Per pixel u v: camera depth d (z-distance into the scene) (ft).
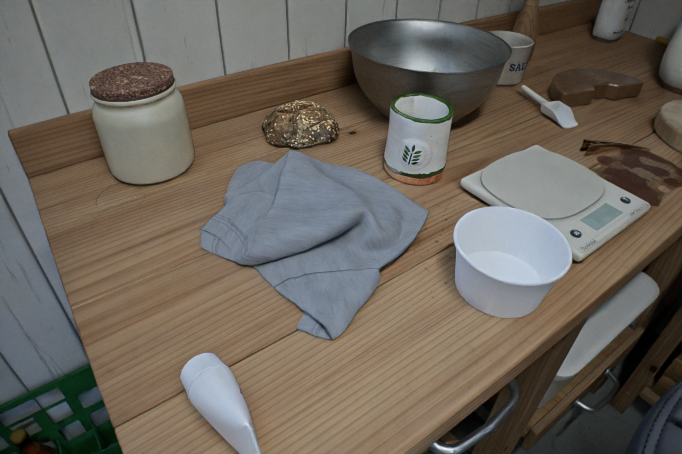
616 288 1.712
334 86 2.859
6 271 2.306
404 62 2.849
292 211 1.763
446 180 2.128
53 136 2.047
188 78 2.360
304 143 2.293
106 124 1.853
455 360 1.388
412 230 1.800
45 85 1.983
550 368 2.267
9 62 1.855
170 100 1.932
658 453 1.225
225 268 1.667
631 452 1.308
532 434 2.963
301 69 2.652
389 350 1.412
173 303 1.535
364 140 2.395
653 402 3.904
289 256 1.687
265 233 1.631
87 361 2.926
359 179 1.974
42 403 2.882
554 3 3.867
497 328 1.482
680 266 3.331
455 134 2.467
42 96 1.999
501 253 1.719
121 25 2.041
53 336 2.676
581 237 1.741
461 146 2.373
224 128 2.468
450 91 2.195
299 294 1.554
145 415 1.230
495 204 1.921
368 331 1.466
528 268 1.660
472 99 2.280
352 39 2.498
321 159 2.245
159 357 1.373
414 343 1.433
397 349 1.415
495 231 1.687
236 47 2.426
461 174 2.169
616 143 2.364
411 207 1.900
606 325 3.005
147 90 1.818
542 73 3.184
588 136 2.493
